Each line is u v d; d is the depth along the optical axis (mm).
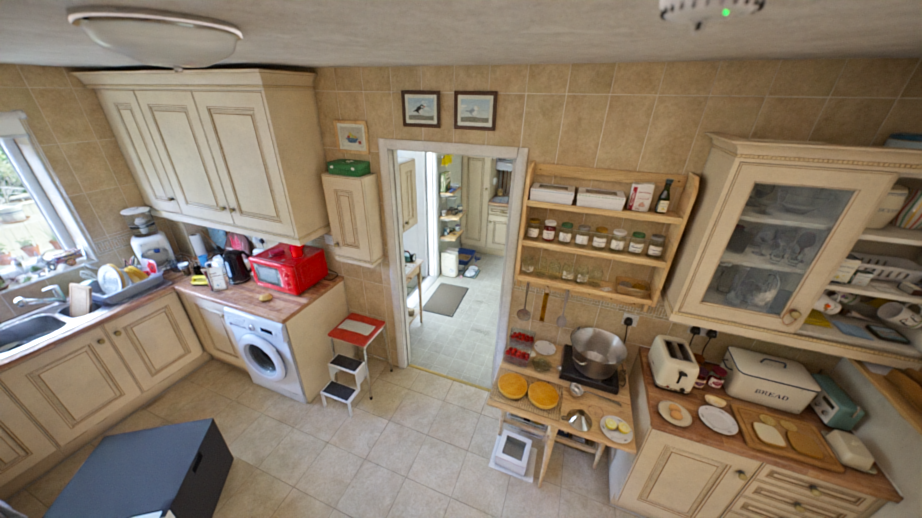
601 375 1919
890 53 1103
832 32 758
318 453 2349
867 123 1300
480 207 4898
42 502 2054
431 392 2838
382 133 2103
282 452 2353
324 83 2101
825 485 1421
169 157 2383
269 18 683
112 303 2404
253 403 2718
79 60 1780
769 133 1420
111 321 2337
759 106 1395
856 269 1346
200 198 2451
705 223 1412
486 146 1877
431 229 4256
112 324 2346
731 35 811
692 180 1514
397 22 707
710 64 1394
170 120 2202
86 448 2364
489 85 1748
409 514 2016
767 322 1459
